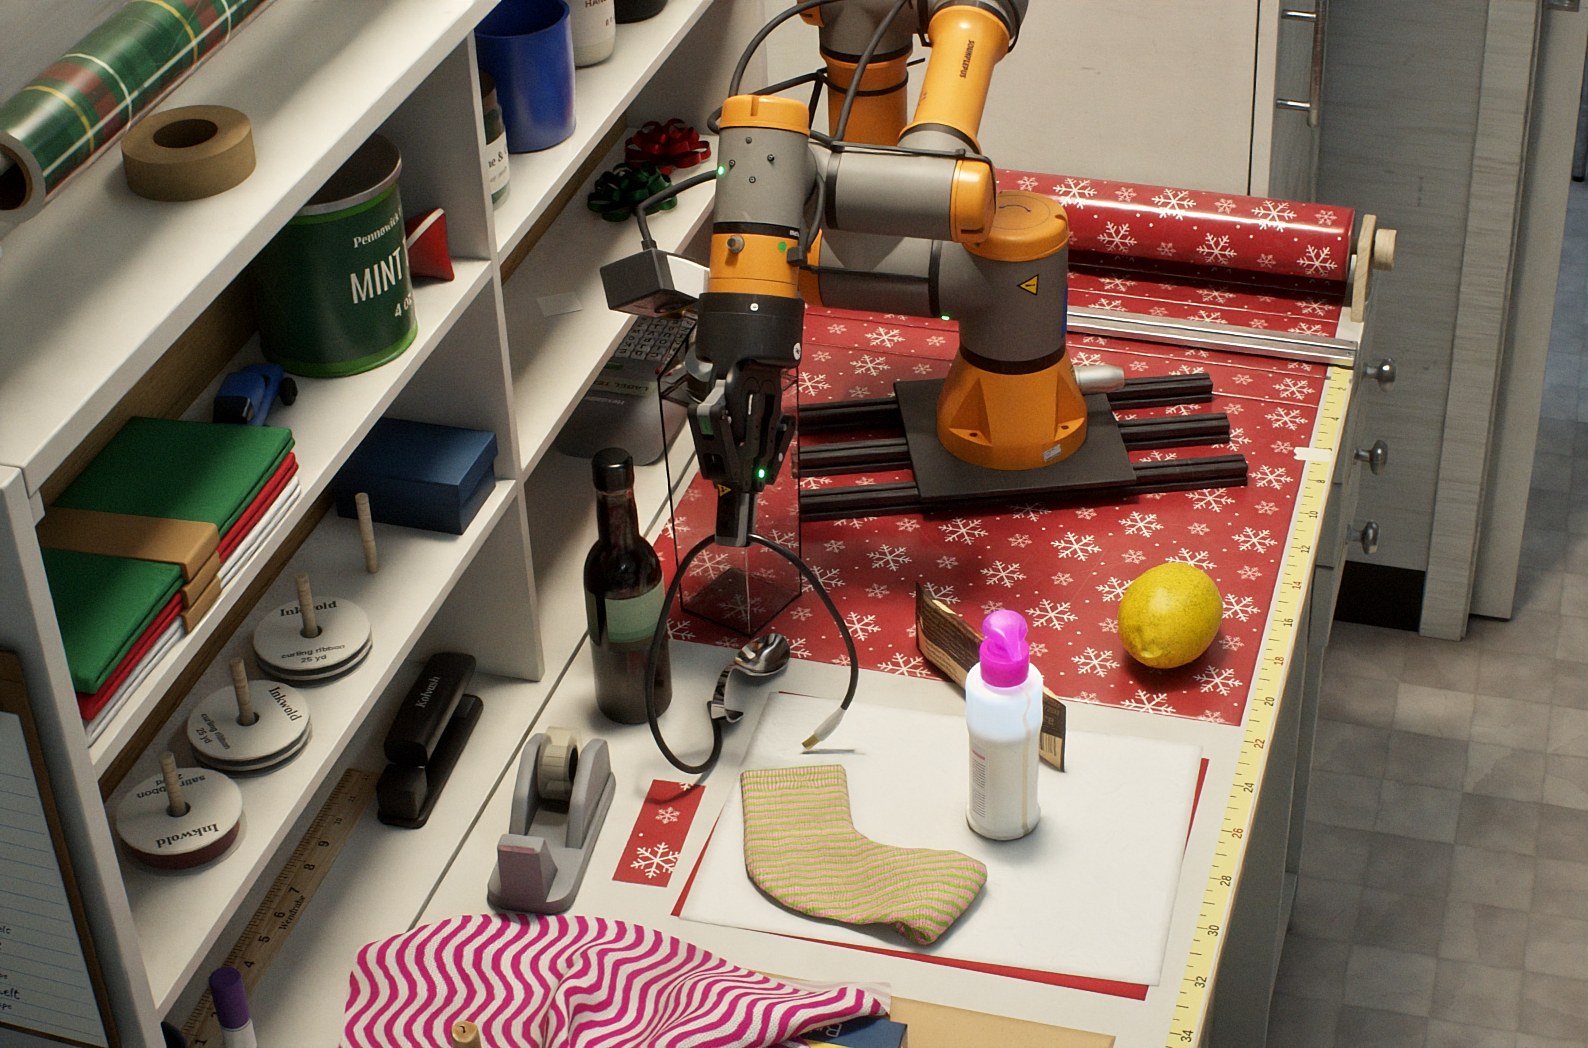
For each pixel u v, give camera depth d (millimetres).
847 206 1855
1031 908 1746
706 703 1948
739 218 1782
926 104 1892
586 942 1733
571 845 1797
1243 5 2452
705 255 2401
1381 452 2465
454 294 1734
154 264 1373
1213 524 2113
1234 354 2334
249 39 1618
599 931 1744
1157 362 2327
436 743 1855
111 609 1381
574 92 1915
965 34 1923
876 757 1886
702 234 2389
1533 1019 2851
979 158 1840
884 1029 1629
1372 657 3416
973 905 1752
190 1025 1679
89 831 1317
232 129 1452
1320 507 2127
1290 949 2968
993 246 2053
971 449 2147
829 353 2363
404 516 1823
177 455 1513
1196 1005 1663
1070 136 2587
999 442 2132
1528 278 3170
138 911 1505
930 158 1847
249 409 1565
